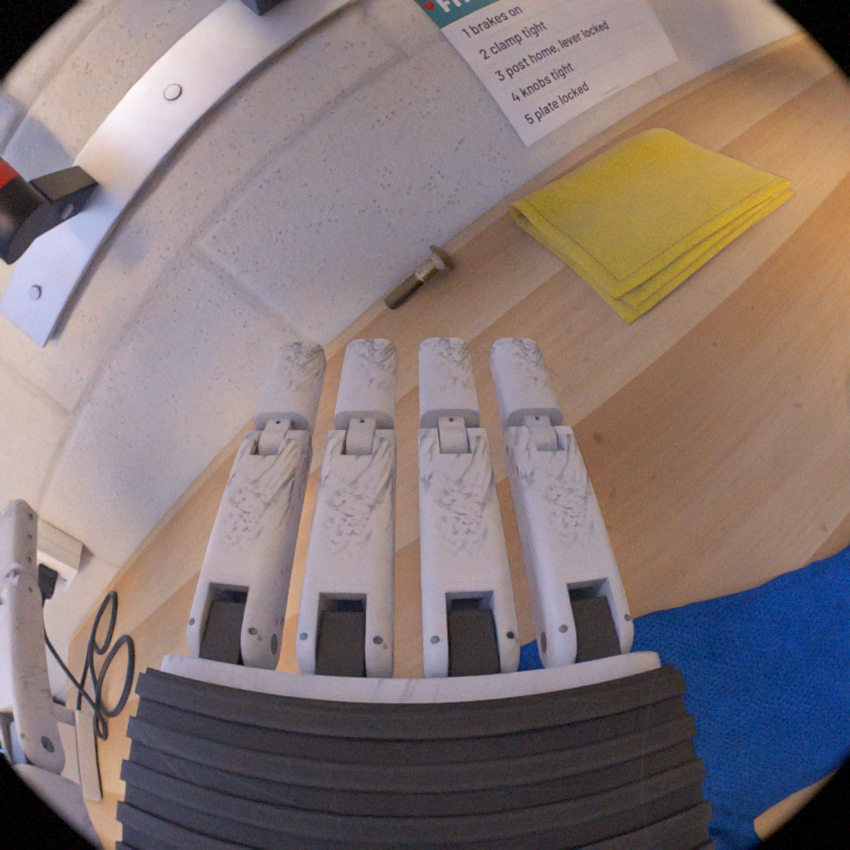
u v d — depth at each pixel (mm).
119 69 146
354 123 235
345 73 210
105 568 413
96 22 108
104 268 233
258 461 84
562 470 82
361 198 272
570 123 269
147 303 267
